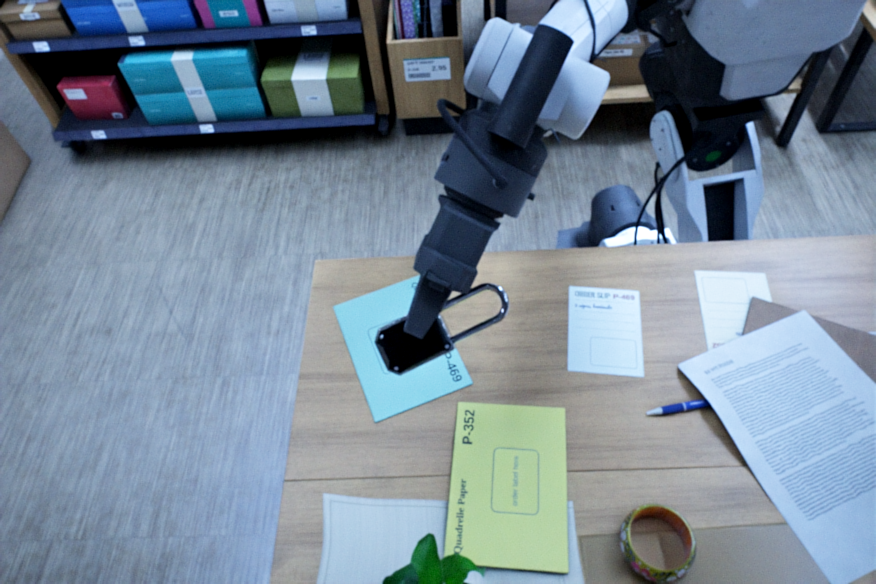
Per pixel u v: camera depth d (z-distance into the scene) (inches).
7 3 85.20
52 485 69.78
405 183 94.22
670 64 45.40
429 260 22.51
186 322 81.66
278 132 102.81
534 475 31.09
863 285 36.74
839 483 29.98
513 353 35.44
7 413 75.38
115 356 79.23
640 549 29.01
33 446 72.67
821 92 100.80
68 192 97.35
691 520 29.64
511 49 22.19
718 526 29.40
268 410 73.61
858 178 89.52
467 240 22.87
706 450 31.56
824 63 83.21
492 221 23.49
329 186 94.79
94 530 66.60
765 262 38.11
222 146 101.58
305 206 92.64
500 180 20.67
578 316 36.58
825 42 39.20
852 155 92.24
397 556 29.41
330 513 30.77
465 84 24.00
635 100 88.42
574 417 32.99
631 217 69.06
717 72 40.94
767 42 38.30
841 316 35.61
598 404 33.34
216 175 97.66
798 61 40.78
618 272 38.31
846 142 93.88
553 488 30.65
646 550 28.97
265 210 92.63
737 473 30.80
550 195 91.07
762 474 30.54
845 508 29.41
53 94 96.13
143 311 83.10
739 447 31.13
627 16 35.62
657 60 50.61
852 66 86.37
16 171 98.47
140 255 88.90
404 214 90.55
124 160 100.97
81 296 85.19
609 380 34.12
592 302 37.10
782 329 35.10
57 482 69.95
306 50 93.21
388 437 32.94
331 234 89.12
